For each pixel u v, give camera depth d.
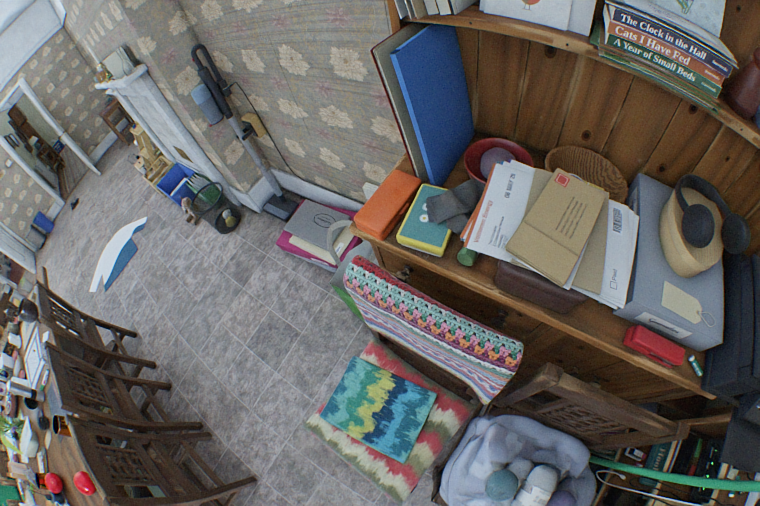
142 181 2.518
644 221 0.482
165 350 1.518
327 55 0.842
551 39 0.365
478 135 0.760
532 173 0.546
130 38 0.826
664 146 0.461
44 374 0.711
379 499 1.034
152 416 1.301
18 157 1.896
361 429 0.782
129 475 0.563
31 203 2.328
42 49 1.552
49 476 0.400
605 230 0.457
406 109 0.549
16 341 0.787
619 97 0.457
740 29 0.167
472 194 0.606
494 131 0.735
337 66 0.866
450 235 0.588
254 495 1.068
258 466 1.148
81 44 1.890
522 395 0.605
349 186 1.526
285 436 1.221
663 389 0.505
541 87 0.555
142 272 1.870
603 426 0.531
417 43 0.449
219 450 1.195
